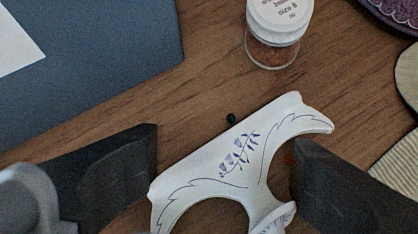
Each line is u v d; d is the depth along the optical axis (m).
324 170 0.109
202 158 0.133
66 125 0.171
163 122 0.167
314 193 0.115
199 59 0.183
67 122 0.172
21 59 0.125
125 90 0.176
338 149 0.153
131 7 0.133
